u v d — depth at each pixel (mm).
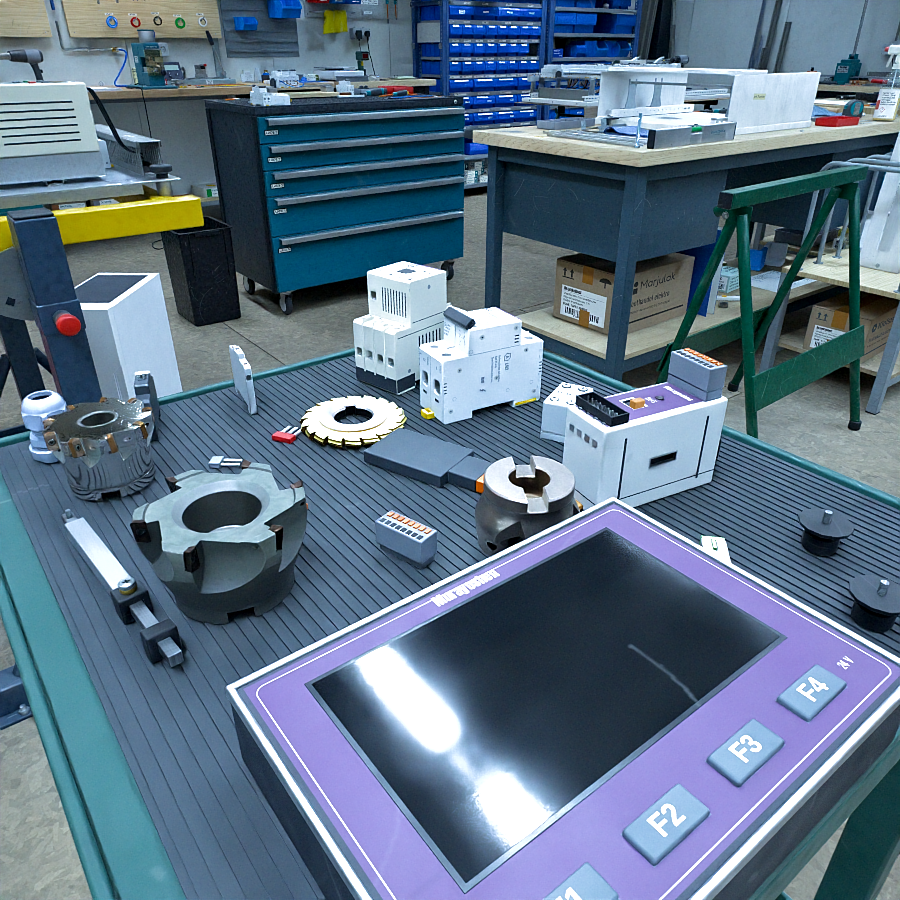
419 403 548
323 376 594
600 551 323
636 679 258
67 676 316
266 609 344
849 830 491
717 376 410
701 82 7142
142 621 325
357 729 239
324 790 220
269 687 255
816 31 6190
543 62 6058
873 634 333
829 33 6115
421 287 541
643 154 2016
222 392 566
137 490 437
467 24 5939
